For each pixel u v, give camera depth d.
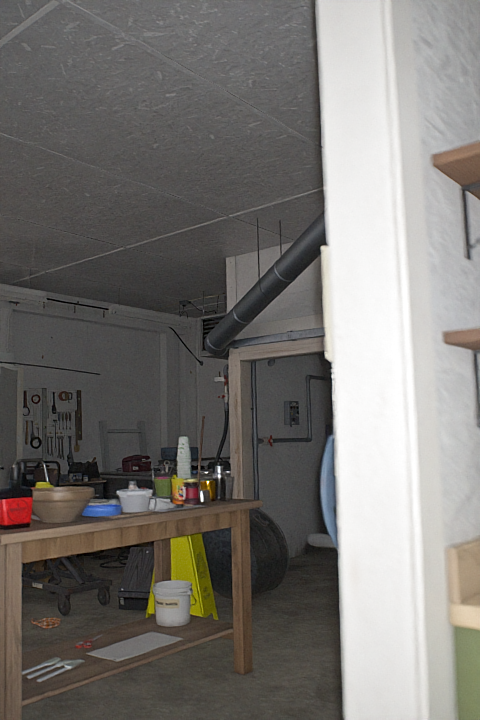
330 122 1.157
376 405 1.059
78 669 2.771
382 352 1.059
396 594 1.011
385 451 1.042
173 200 4.811
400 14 1.143
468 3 1.487
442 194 1.239
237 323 5.626
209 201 4.849
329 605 4.623
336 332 1.117
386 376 1.051
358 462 1.071
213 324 7.743
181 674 3.313
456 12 1.414
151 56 2.976
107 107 3.430
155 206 4.927
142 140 3.826
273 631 4.030
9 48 2.876
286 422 6.609
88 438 8.057
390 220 1.068
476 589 1.146
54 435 7.660
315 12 2.683
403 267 1.060
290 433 6.696
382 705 1.010
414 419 1.029
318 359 7.222
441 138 1.265
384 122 1.088
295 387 6.838
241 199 4.822
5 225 5.264
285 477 6.563
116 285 7.413
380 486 1.043
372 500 1.050
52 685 2.587
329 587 5.180
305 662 3.452
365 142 1.108
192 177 4.393
